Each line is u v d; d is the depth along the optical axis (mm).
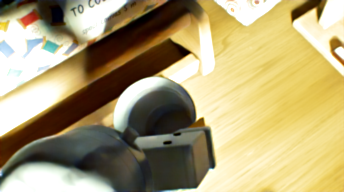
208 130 484
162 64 883
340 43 894
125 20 745
